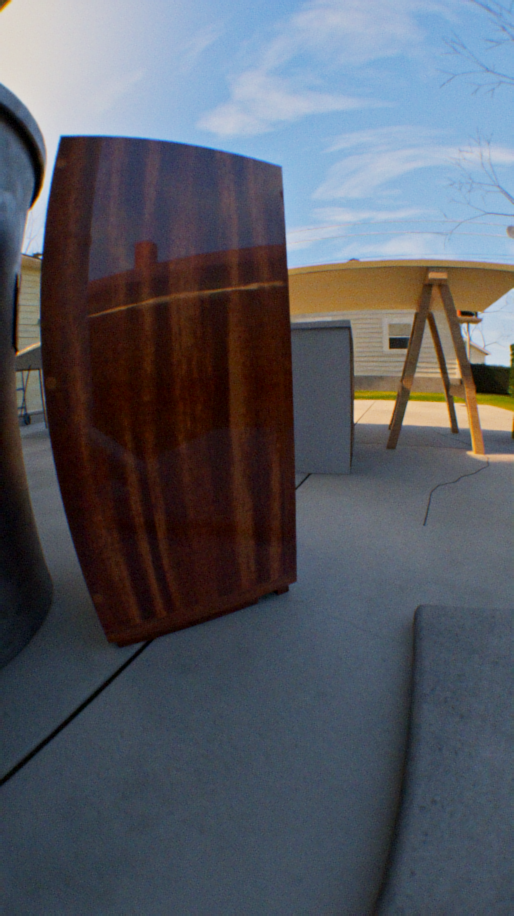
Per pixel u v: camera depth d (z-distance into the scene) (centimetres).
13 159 17.8
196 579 33.4
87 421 24.6
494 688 19.5
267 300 30.8
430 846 8.7
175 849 10.9
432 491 76.2
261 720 22.8
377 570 45.4
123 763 17.2
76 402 23.8
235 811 14.3
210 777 17.1
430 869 7.2
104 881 7.1
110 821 12.0
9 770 13.3
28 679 23.6
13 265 26.6
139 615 30.5
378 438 150.5
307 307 170.0
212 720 22.7
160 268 24.6
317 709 23.7
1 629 24.9
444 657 24.4
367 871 9.1
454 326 103.7
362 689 25.4
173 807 14.2
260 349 31.7
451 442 137.1
